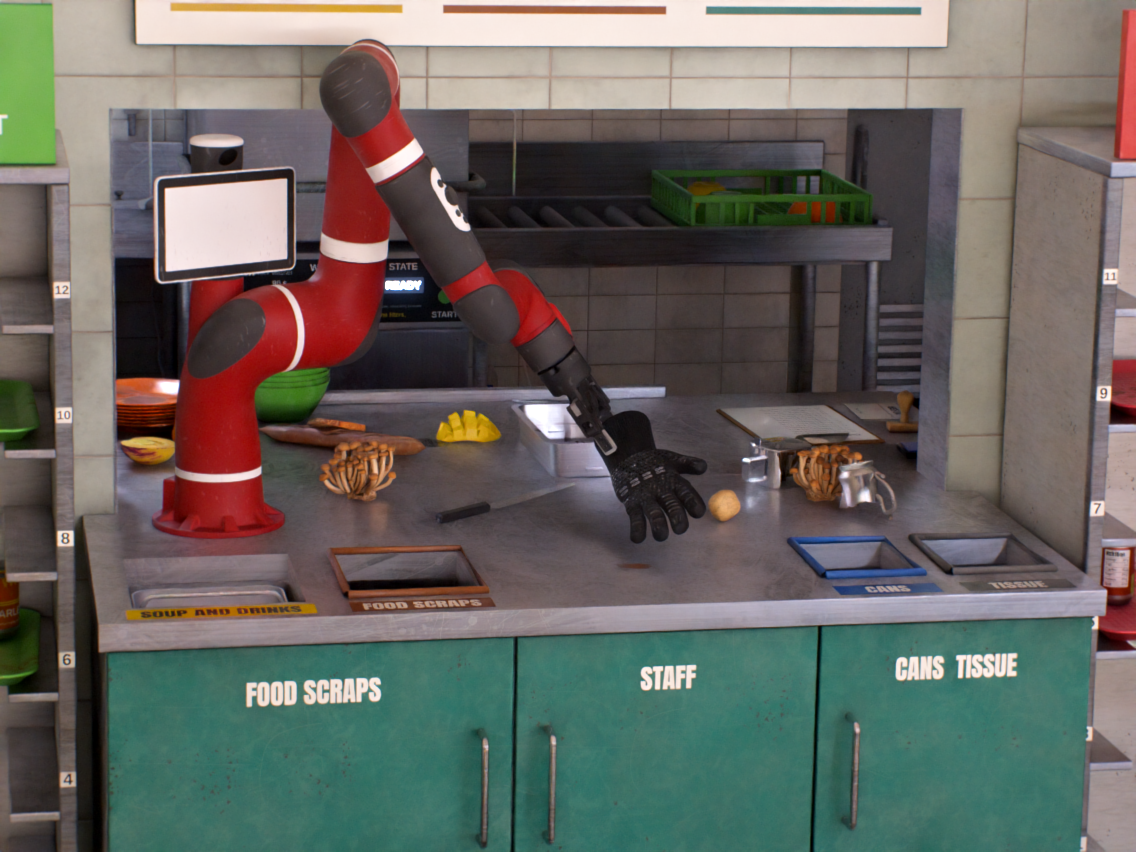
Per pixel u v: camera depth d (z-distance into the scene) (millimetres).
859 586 4567
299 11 4767
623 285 8720
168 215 4663
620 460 4785
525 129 8567
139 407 5430
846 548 4819
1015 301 5048
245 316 4678
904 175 8933
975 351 5134
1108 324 4666
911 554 4759
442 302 7823
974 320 5122
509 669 4439
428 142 7752
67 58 4732
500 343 4663
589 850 4524
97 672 4653
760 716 4534
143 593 4631
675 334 8782
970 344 5130
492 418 5652
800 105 4983
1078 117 5083
